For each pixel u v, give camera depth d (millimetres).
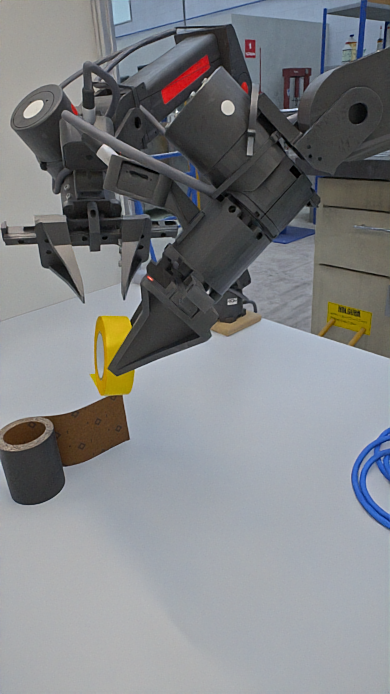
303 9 10715
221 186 348
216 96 323
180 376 728
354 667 340
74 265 442
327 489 498
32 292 1006
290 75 9427
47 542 458
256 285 3300
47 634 376
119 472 541
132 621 381
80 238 478
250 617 378
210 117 326
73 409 664
